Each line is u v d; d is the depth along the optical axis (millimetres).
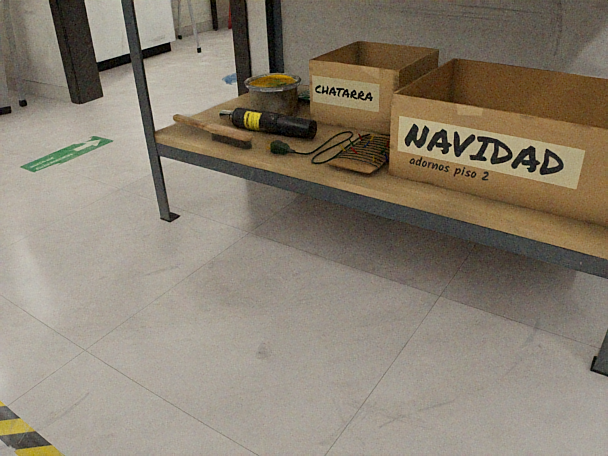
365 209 1048
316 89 1314
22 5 2391
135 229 1415
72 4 2272
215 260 1273
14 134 2139
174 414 874
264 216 1451
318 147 1201
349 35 1536
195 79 2745
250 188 1603
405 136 1011
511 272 1185
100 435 837
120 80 2812
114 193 1610
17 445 818
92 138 2043
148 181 1675
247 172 1188
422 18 1392
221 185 1629
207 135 1307
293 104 1378
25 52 2551
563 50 1230
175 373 956
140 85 1255
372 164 1075
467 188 986
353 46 1451
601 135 808
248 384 929
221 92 2511
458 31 1354
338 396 898
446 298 1116
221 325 1068
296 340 1023
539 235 866
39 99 2582
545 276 1166
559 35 1220
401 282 1171
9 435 835
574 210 887
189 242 1348
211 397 905
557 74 1107
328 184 1074
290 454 800
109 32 2934
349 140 1171
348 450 802
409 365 953
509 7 1255
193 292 1166
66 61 2360
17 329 1070
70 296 1166
